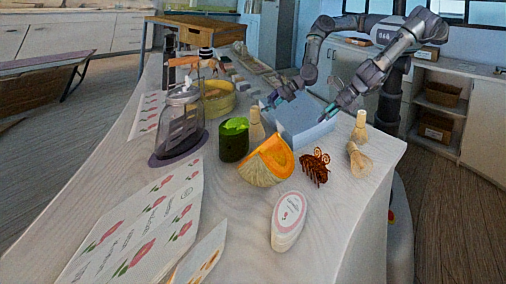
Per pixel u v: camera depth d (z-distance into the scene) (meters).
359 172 0.402
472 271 0.733
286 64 3.234
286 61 3.233
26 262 0.285
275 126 0.531
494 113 1.051
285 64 3.216
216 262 0.248
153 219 0.280
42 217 0.320
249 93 0.715
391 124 0.729
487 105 1.087
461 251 0.767
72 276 0.256
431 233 0.795
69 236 0.294
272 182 0.315
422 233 0.791
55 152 1.150
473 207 0.914
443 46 1.695
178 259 0.254
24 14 2.087
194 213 0.282
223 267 0.245
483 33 1.468
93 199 0.325
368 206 0.327
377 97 1.683
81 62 1.581
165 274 0.248
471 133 1.123
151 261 0.250
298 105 0.625
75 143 1.185
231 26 1.611
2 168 1.122
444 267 0.722
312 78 0.536
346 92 0.417
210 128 0.481
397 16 0.782
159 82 0.680
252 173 0.312
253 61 1.168
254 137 0.486
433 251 0.749
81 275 0.255
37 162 1.114
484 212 0.903
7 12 2.040
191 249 0.260
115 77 1.922
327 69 2.147
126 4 2.786
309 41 0.647
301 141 0.477
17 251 0.296
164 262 0.248
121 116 0.490
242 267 0.244
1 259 0.294
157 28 3.144
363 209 0.311
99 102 1.530
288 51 3.267
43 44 2.150
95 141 1.178
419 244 0.759
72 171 1.033
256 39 3.619
